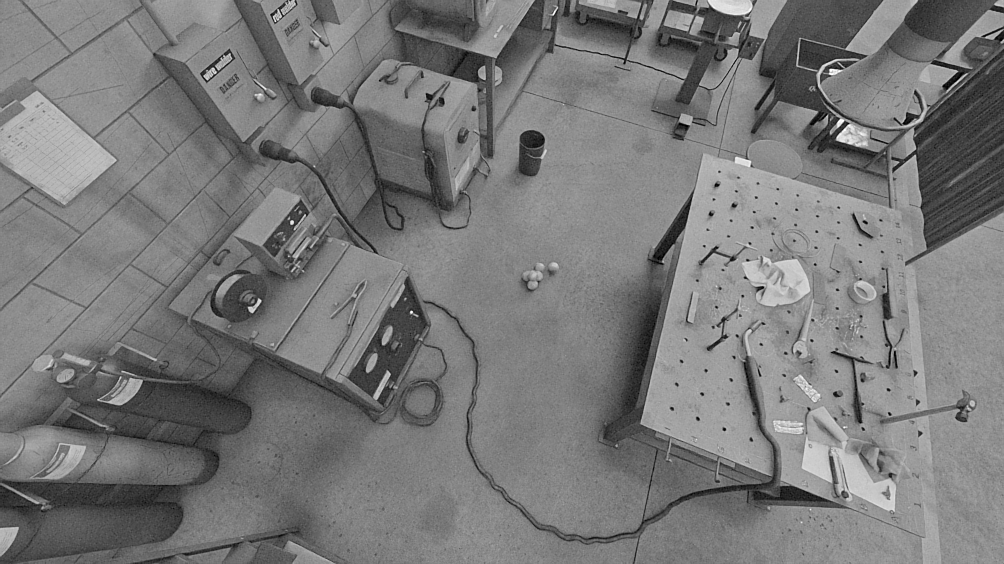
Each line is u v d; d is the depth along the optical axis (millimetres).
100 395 1441
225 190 1860
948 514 2183
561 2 4318
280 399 2340
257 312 1711
